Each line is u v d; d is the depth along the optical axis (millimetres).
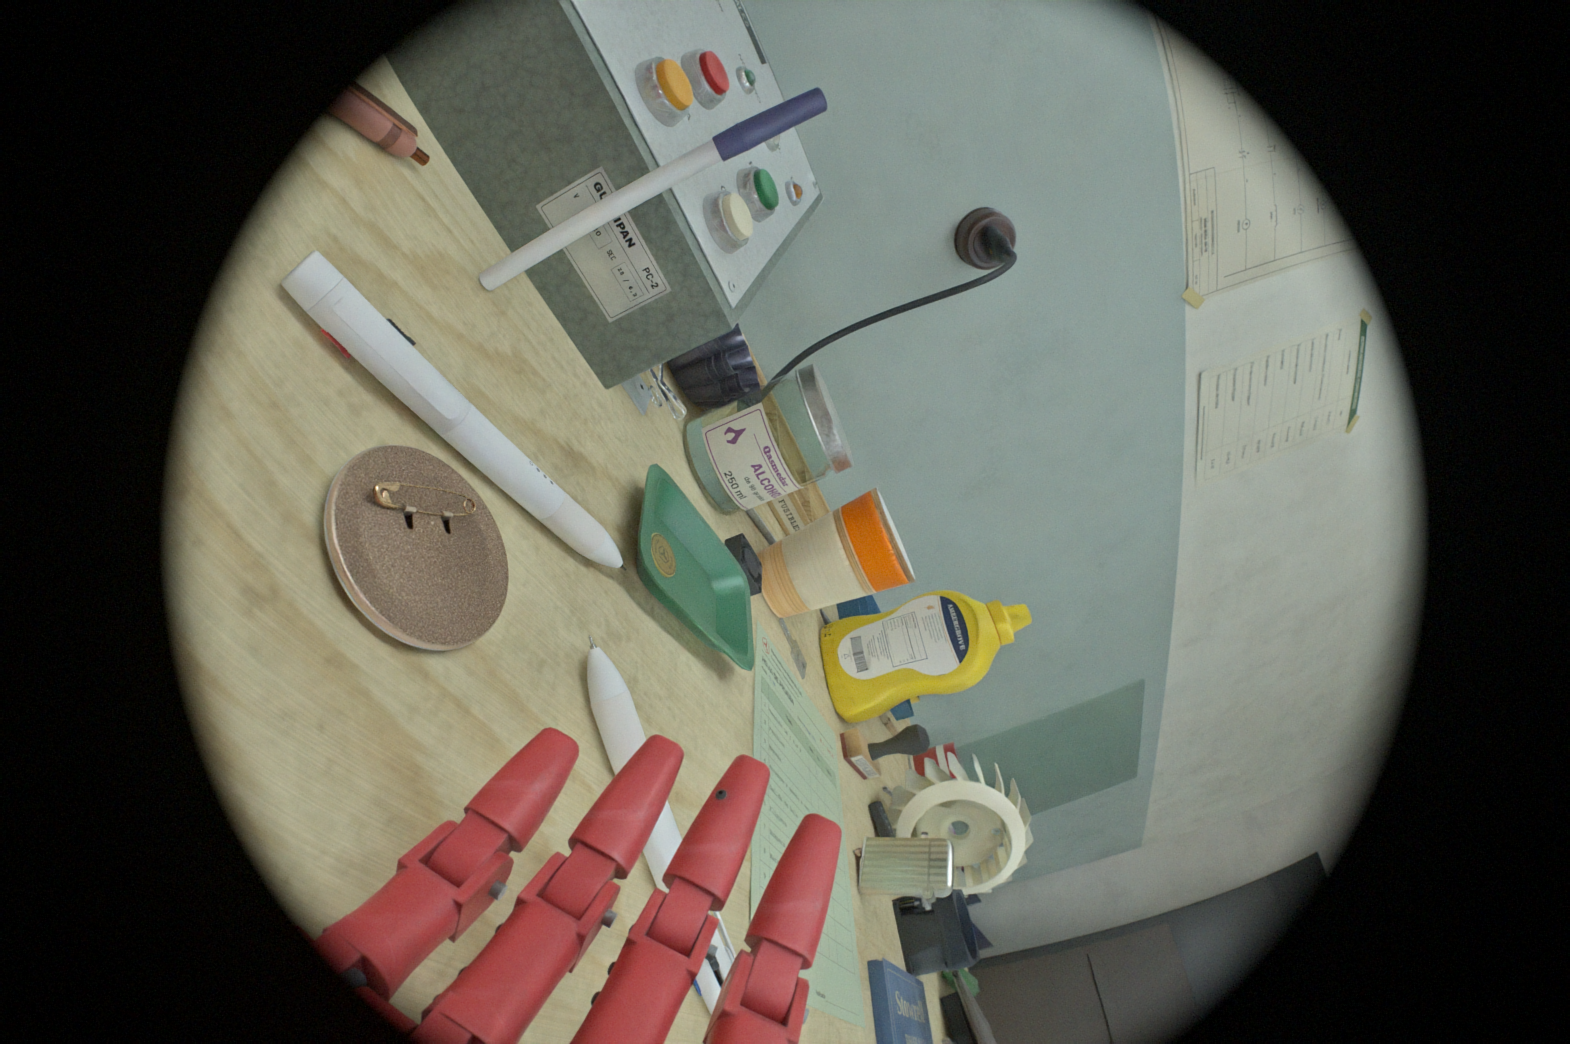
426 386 145
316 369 125
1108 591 941
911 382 666
